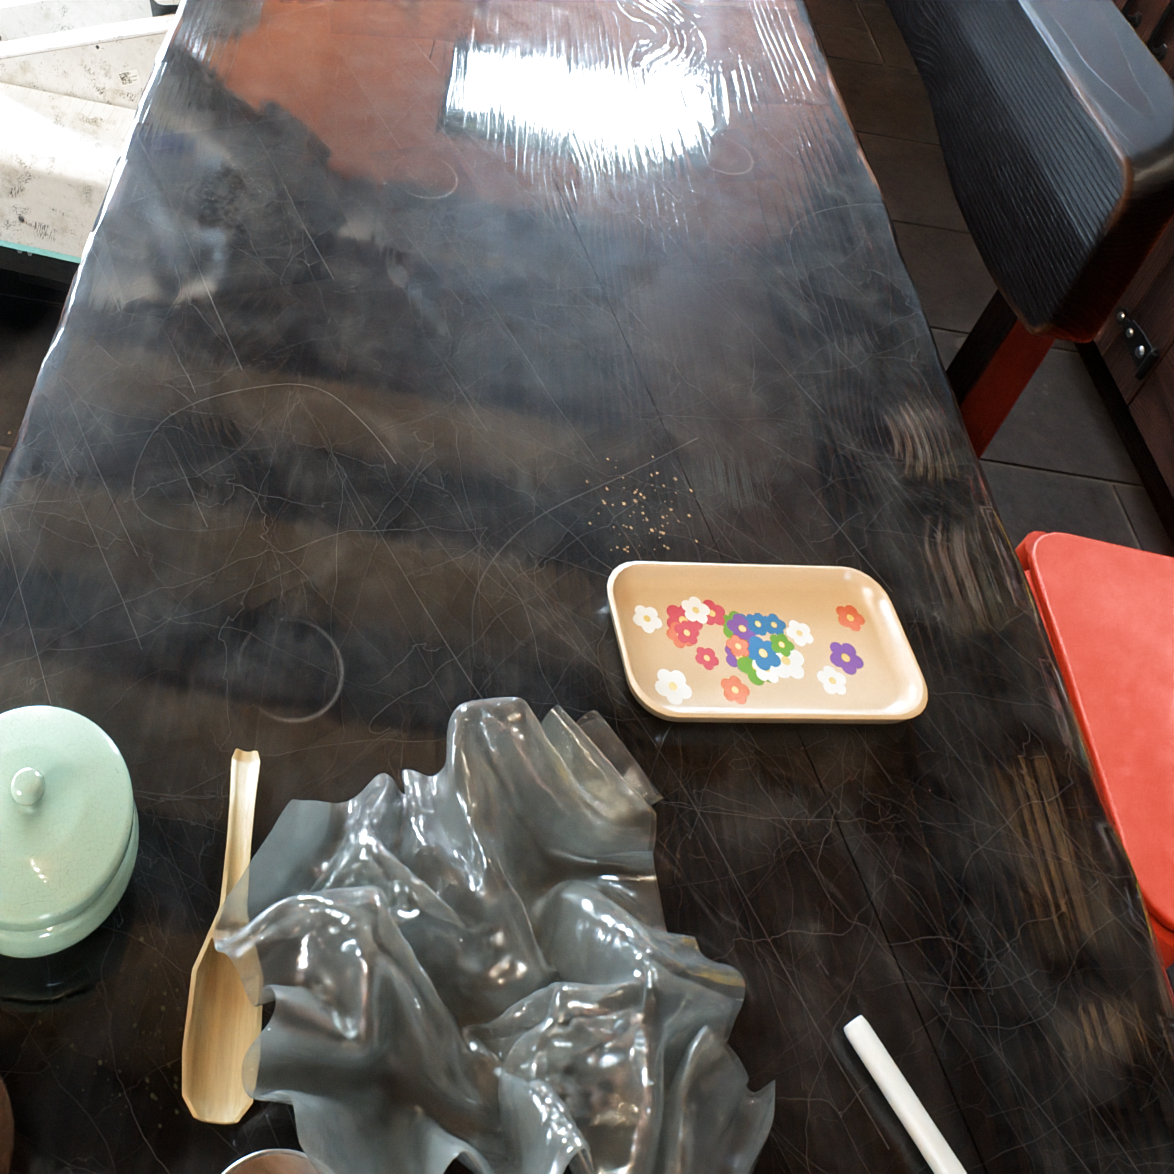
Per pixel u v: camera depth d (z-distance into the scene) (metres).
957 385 1.094
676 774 0.630
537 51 1.147
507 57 1.135
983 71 1.057
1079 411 1.967
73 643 0.657
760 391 0.841
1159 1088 0.532
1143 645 1.099
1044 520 1.790
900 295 0.929
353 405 0.801
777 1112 0.517
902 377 0.863
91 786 0.541
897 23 1.248
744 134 1.074
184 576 0.694
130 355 0.817
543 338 0.862
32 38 1.690
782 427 0.817
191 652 0.659
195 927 0.556
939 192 2.390
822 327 0.895
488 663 0.669
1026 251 0.953
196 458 0.758
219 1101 0.502
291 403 0.797
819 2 2.935
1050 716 0.670
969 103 1.076
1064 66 0.931
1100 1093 0.529
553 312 0.883
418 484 0.757
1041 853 0.611
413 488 0.754
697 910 0.579
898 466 0.800
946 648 0.698
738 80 1.141
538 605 0.699
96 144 1.613
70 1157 0.486
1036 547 1.175
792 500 0.771
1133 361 1.845
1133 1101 0.528
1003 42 1.028
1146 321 1.831
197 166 0.974
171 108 1.030
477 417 0.802
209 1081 0.508
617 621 0.677
